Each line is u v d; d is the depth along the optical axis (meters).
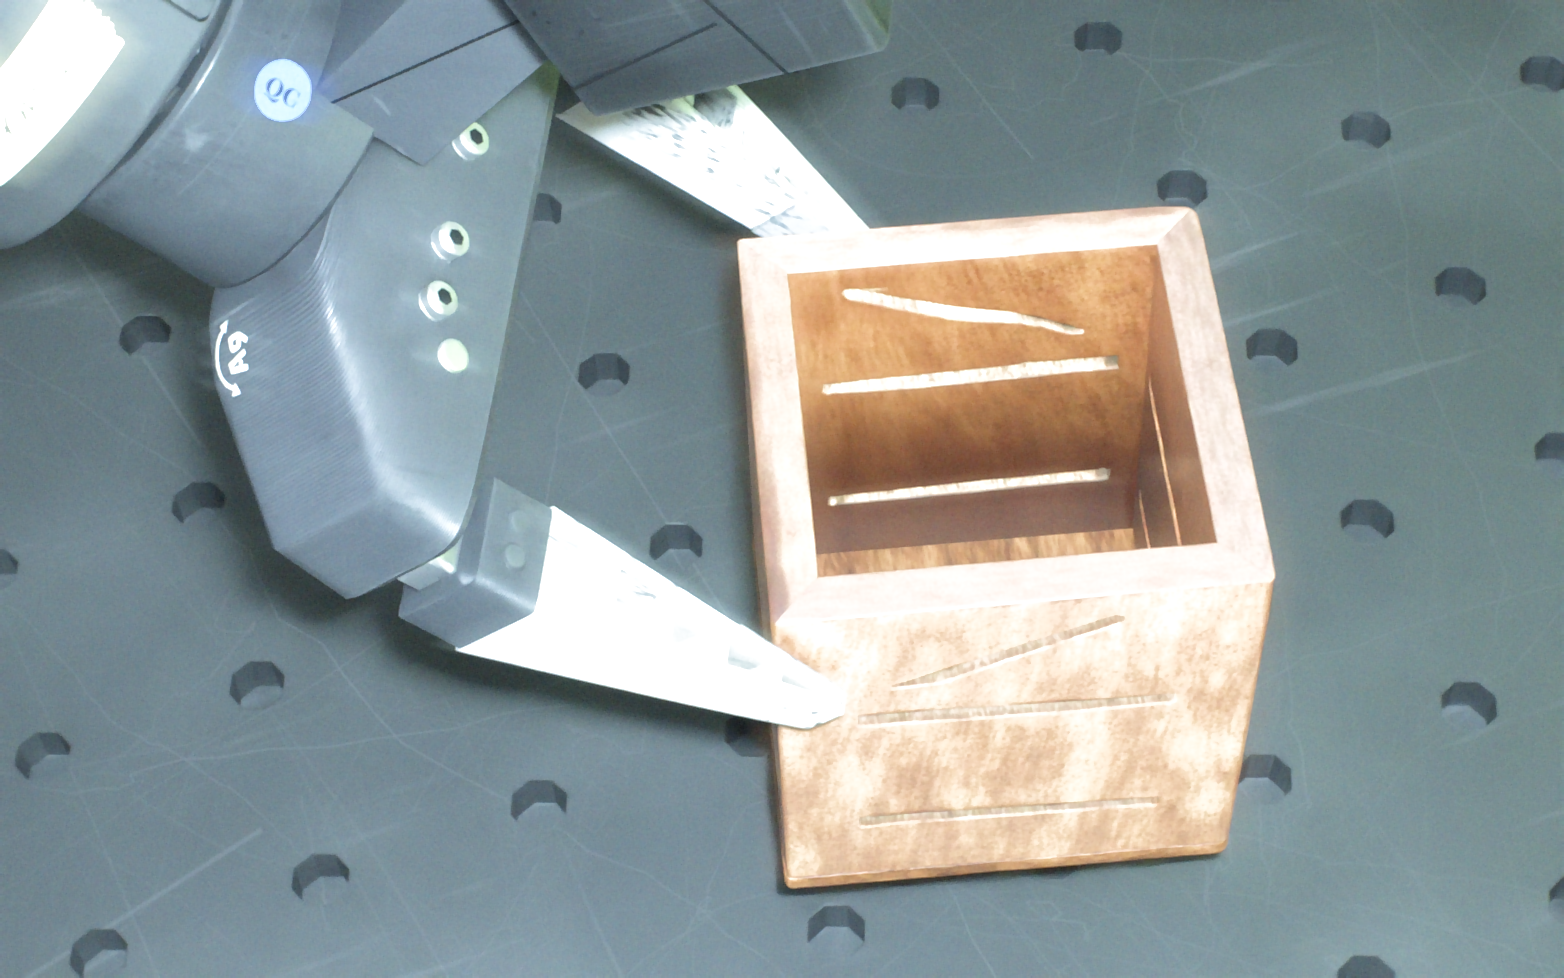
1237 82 0.775
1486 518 0.707
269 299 0.477
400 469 0.466
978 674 0.544
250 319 0.480
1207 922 0.657
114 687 0.694
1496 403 0.723
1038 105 0.772
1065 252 0.569
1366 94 0.771
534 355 0.737
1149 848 0.605
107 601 0.706
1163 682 0.551
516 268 0.496
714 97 0.567
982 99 0.774
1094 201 0.756
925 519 0.639
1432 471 0.714
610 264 0.751
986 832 0.594
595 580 0.501
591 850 0.670
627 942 0.659
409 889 0.666
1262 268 0.745
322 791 0.679
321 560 0.481
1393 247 0.747
